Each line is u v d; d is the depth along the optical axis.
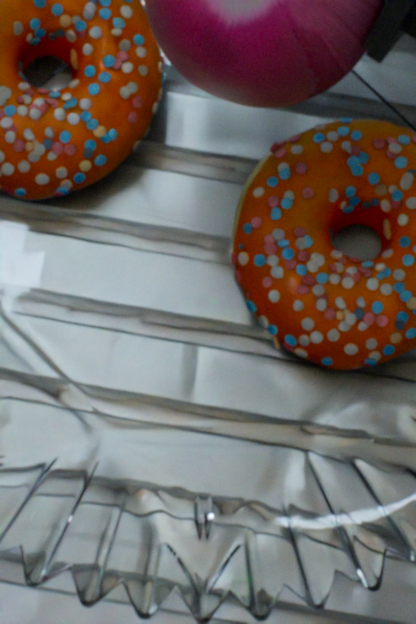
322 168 0.616
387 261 0.609
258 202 0.615
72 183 0.624
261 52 0.522
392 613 0.608
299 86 0.534
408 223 0.612
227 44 0.522
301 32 0.519
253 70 0.526
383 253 0.612
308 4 0.517
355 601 0.609
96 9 0.628
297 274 0.605
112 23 0.628
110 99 0.622
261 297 0.608
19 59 0.634
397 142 0.621
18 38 0.628
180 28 0.528
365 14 0.529
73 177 0.622
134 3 0.635
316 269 0.604
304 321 0.601
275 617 0.619
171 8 0.528
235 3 0.516
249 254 0.611
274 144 0.627
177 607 0.619
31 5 0.626
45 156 0.617
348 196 0.617
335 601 0.609
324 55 0.527
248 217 0.615
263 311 0.609
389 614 0.608
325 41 0.523
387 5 0.519
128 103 0.624
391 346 0.604
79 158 0.619
